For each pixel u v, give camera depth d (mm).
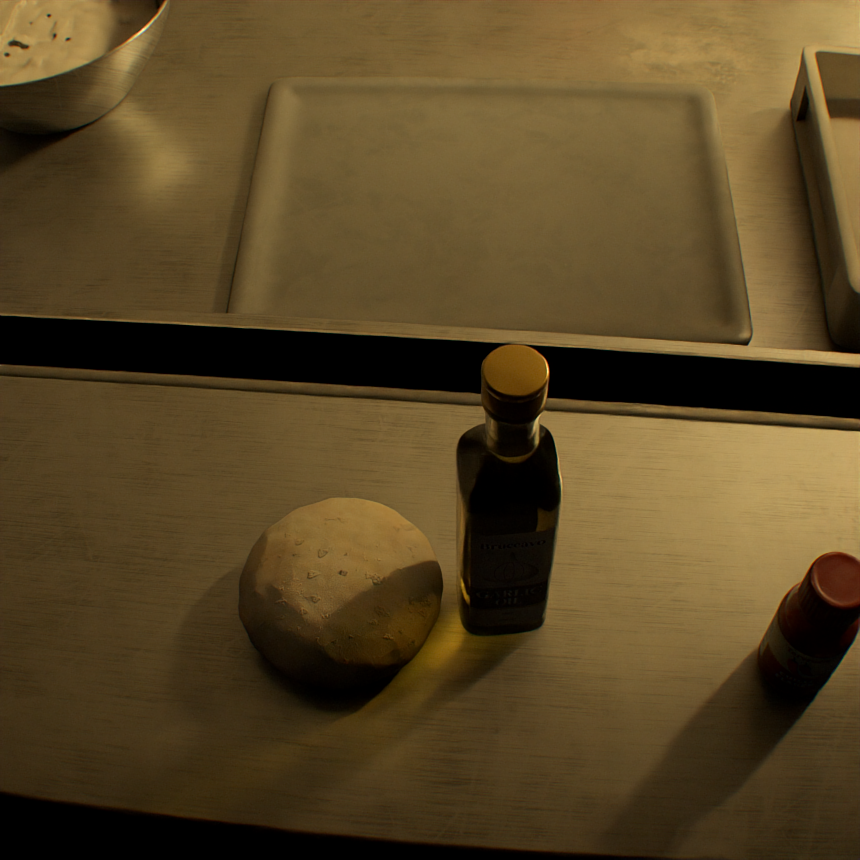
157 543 733
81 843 1613
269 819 634
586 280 958
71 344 831
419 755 653
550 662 683
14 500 752
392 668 660
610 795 637
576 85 1088
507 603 654
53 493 754
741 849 617
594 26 1161
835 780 636
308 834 630
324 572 660
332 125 1069
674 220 994
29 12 1101
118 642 695
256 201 1011
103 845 1608
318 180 1029
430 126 1065
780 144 1060
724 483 748
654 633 691
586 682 675
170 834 1617
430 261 972
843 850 613
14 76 1048
